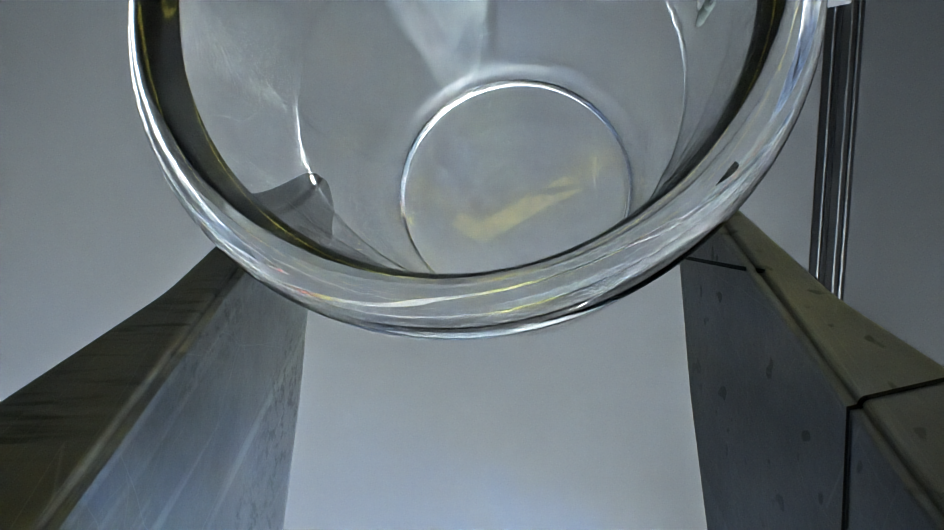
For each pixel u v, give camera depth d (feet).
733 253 0.247
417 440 1.597
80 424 0.174
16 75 1.055
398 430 1.562
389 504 1.570
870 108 2.496
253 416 0.253
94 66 1.117
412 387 1.572
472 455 1.706
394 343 1.529
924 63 2.346
